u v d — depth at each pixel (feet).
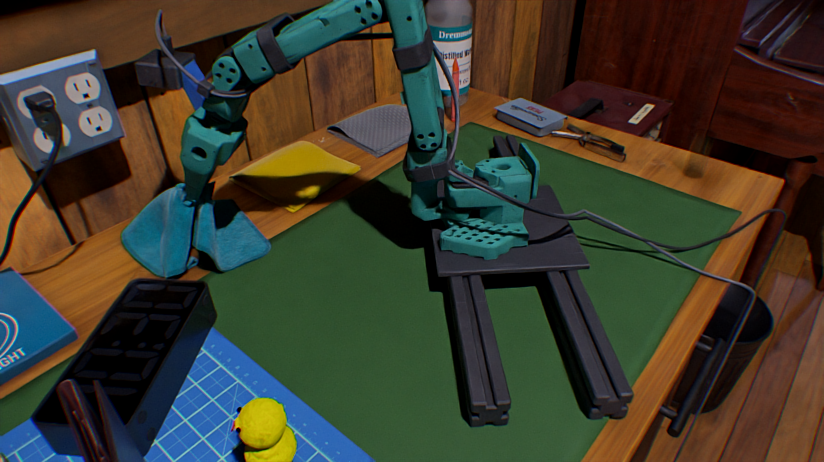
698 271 1.854
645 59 4.469
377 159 2.554
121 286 1.875
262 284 1.860
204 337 1.640
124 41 1.946
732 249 1.966
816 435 4.416
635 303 1.748
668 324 1.672
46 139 1.844
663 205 2.191
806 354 5.094
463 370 1.501
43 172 1.570
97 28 1.862
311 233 2.089
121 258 1.999
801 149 4.028
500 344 1.623
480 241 1.758
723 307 4.664
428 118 1.534
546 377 1.522
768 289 5.817
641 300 1.758
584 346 1.480
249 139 2.712
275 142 2.846
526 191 1.752
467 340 1.507
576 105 4.105
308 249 2.010
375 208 2.216
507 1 4.015
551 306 1.700
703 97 4.312
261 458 1.187
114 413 1.106
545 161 2.495
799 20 4.795
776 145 4.127
